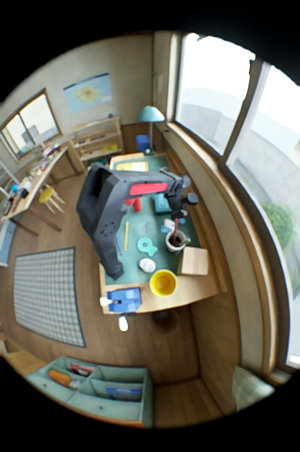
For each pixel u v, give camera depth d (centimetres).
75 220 146.0
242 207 32.0
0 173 79.3
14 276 91.3
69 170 183.1
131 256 51.4
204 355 55.7
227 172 37.0
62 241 130.1
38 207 161.1
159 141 125.3
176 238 52.6
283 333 10.3
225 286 41.1
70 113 85.2
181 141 62.2
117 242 54.3
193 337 83.6
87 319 88.5
